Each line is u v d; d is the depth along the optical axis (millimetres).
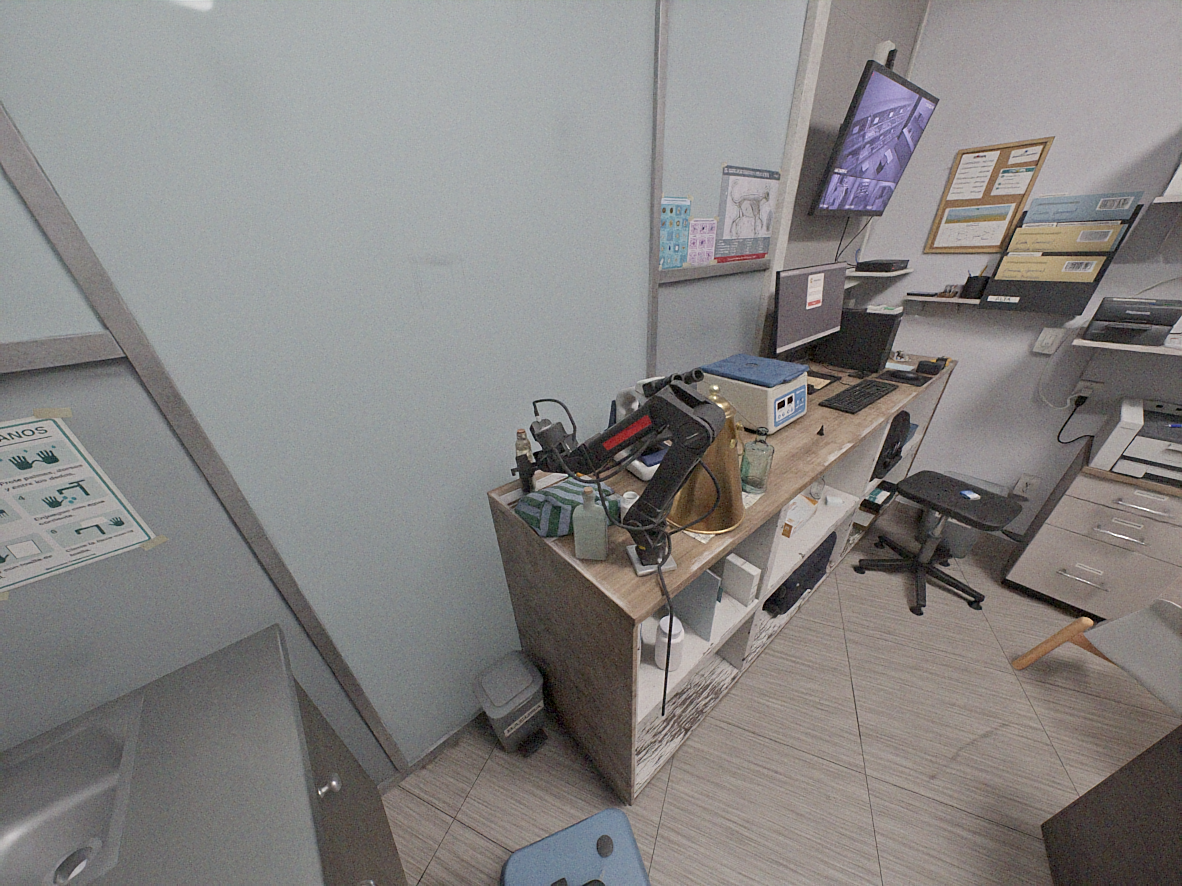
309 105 641
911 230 2006
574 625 976
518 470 894
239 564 814
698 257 1369
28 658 665
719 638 1169
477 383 1009
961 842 1166
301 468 823
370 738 1210
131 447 652
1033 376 1870
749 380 1315
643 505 760
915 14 1666
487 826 1237
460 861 1169
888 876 1110
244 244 651
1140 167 1471
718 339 1631
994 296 1795
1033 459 1974
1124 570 1609
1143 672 1235
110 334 583
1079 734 1399
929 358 2094
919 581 1908
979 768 1323
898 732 1426
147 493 685
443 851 1189
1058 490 1820
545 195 945
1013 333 1869
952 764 1335
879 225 2093
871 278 2145
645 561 824
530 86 839
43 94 491
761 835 1195
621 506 938
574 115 920
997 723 1440
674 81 1058
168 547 730
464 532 1155
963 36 1666
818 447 1278
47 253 534
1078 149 1556
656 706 1015
